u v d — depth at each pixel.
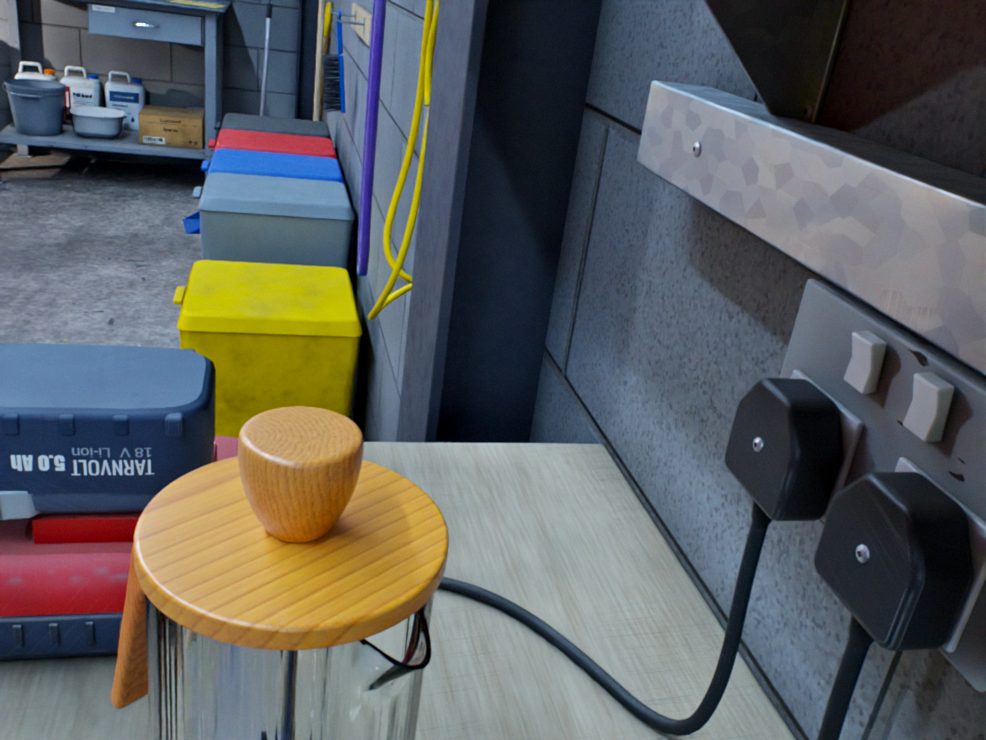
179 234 3.928
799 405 0.338
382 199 2.077
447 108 0.726
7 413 0.383
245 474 0.230
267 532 0.244
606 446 0.693
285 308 2.065
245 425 0.236
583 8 0.729
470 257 0.798
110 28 4.113
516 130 0.759
